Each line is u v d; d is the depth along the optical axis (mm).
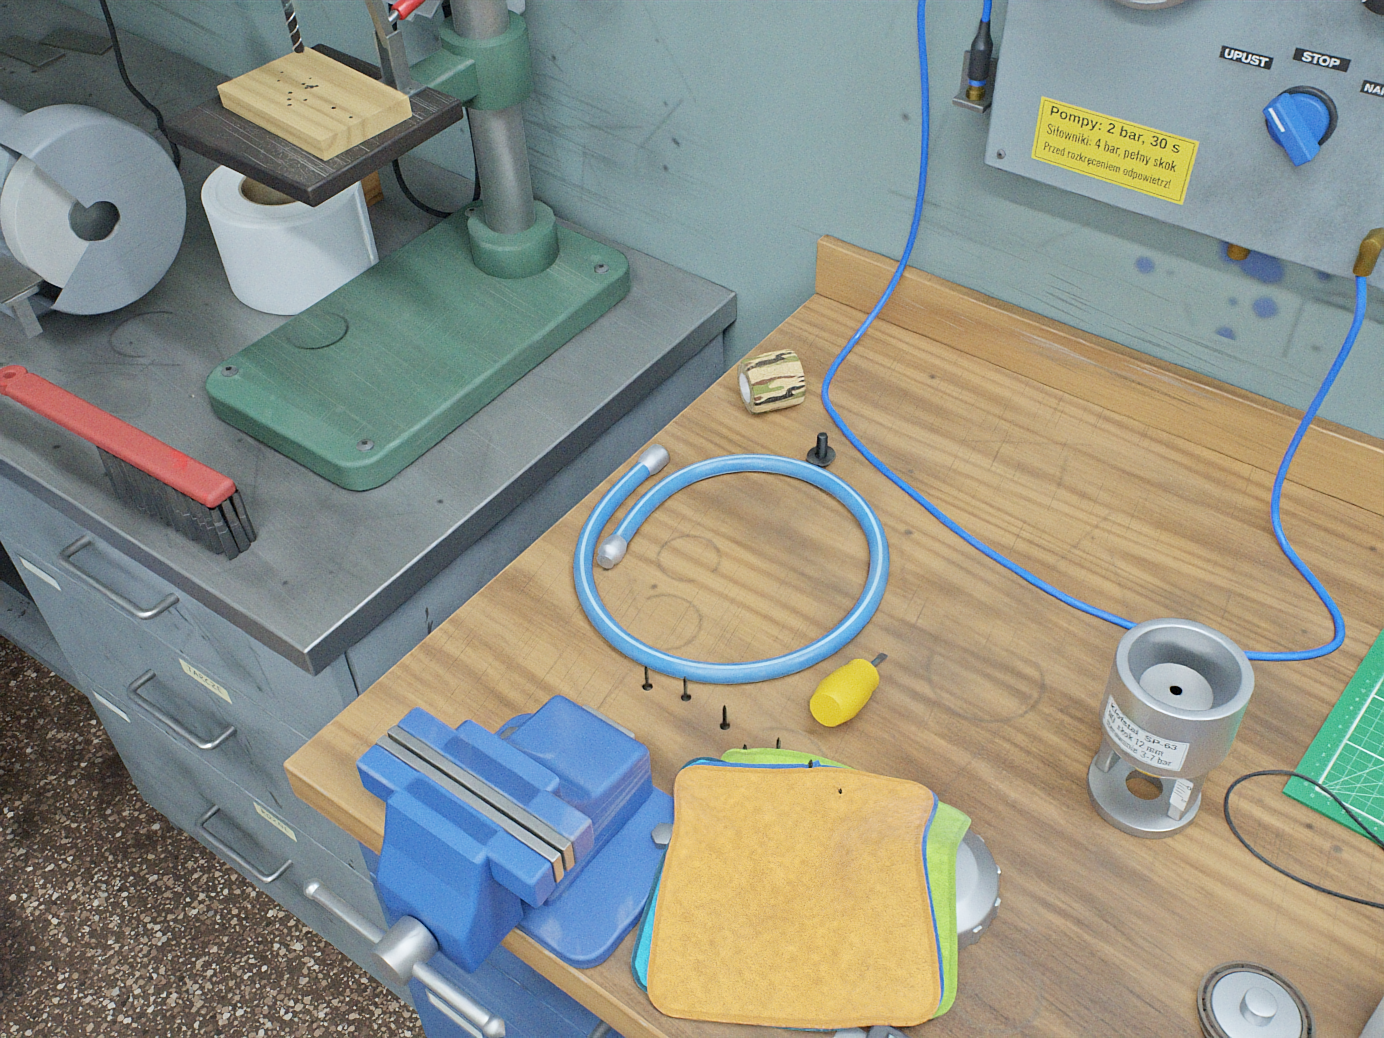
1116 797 946
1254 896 905
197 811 1788
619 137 1434
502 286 1416
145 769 1822
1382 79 900
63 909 1936
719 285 1474
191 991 1846
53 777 2087
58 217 1327
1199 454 1194
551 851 794
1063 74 1025
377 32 1153
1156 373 1184
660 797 948
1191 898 904
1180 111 989
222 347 1412
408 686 1039
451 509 1242
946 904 867
